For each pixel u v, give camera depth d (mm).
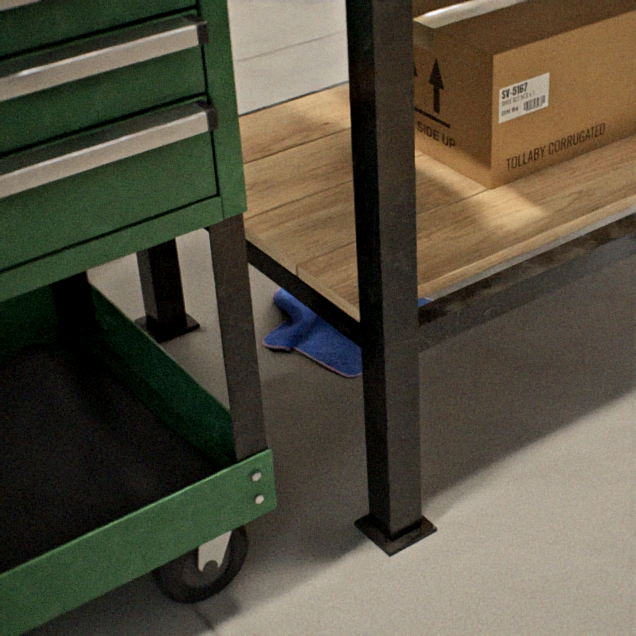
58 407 1668
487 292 1614
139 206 1228
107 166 1187
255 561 1679
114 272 2287
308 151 1909
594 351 2061
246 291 1361
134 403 1682
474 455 1851
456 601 1614
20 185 1109
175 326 2121
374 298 1497
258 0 3437
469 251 1661
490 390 1980
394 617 1593
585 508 1754
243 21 3309
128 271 2289
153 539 1428
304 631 1576
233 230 1315
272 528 1730
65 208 1179
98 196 1195
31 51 1096
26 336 1810
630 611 1594
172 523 1436
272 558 1683
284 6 3395
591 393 1969
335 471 1827
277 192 1804
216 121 1205
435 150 1870
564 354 2056
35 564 1338
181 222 1264
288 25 3279
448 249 1666
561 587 1631
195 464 1574
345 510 1758
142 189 1222
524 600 1613
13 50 1080
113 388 1704
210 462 1582
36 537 1453
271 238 1697
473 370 2024
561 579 1643
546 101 1788
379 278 1471
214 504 1464
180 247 2356
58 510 1498
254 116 2015
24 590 1344
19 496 1523
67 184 1169
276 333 2104
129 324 1716
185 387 1630
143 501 1499
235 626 1584
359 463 1840
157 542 1434
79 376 1718
